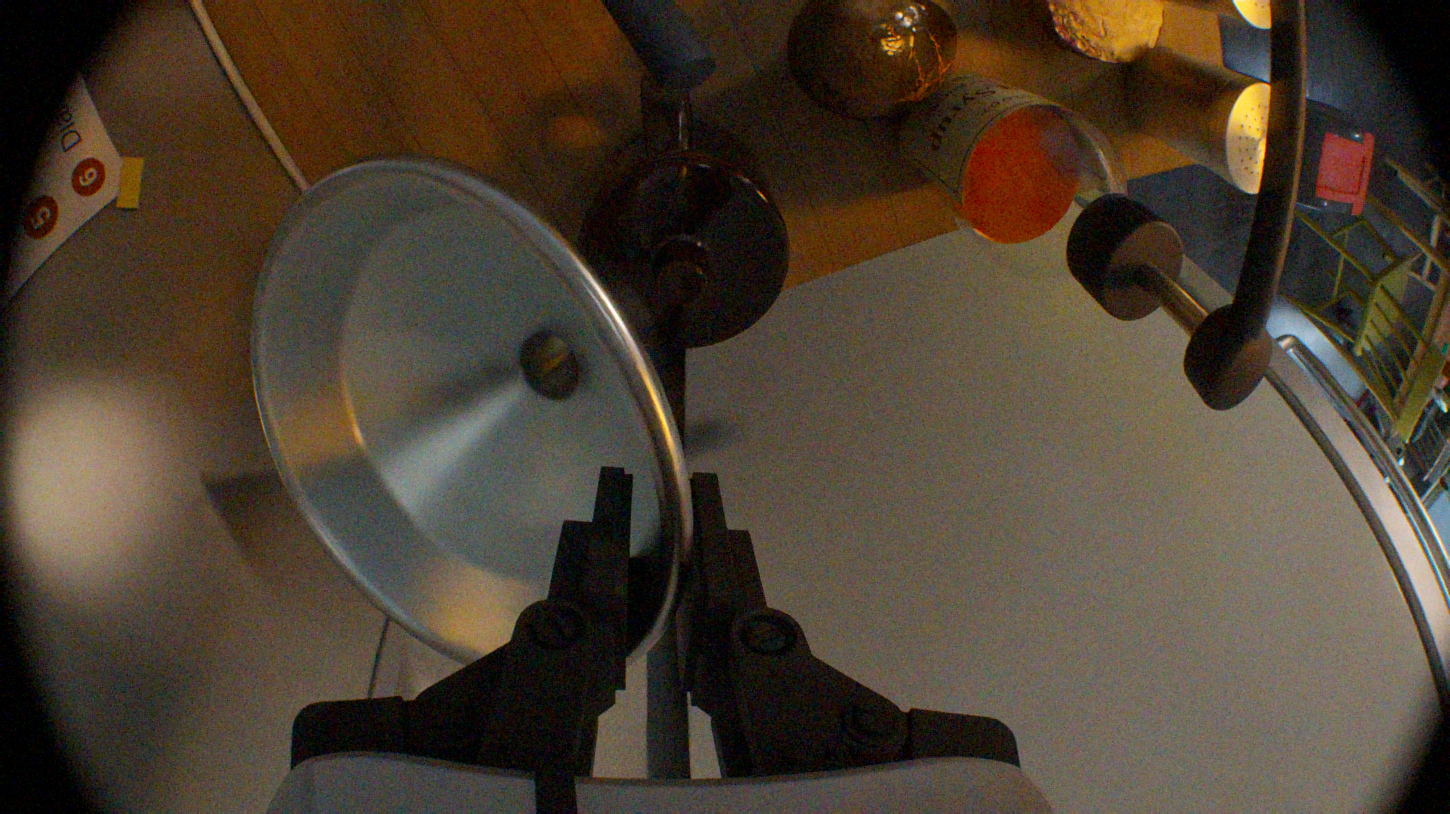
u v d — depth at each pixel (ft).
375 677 0.640
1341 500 0.751
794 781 0.170
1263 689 0.661
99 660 0.217
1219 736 0.666
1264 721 0.617
